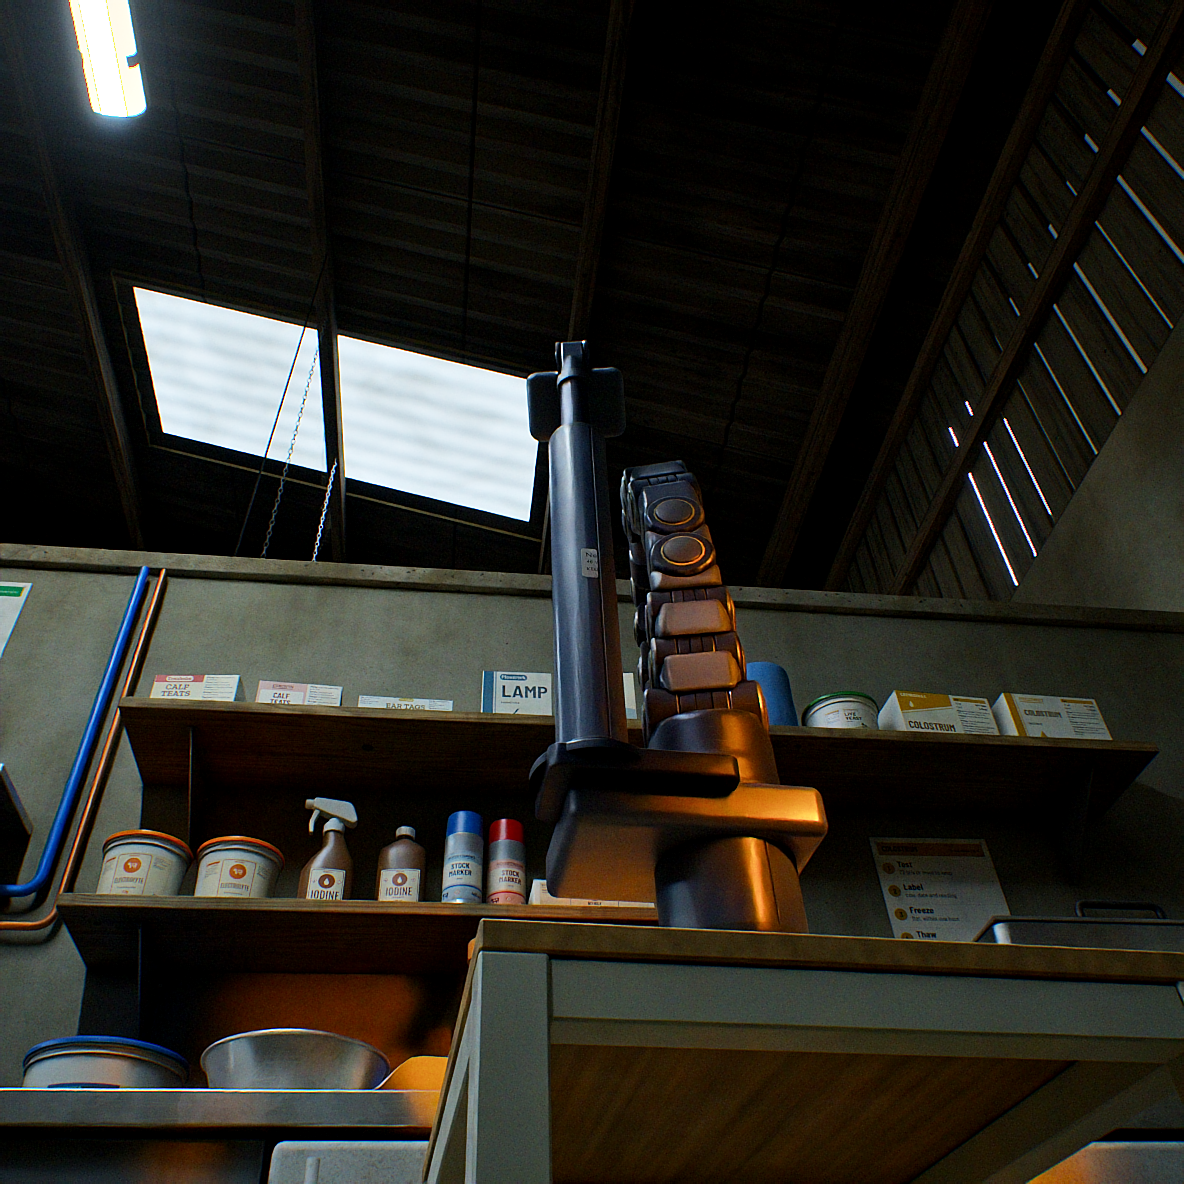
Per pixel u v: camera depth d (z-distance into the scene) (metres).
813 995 0.505
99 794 1.994
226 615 2.319
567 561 0.870
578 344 1.094
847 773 2.072
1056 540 3.460
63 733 2.073
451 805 2.066
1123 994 0.534
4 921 1.787
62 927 1.817
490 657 2.326
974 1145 0.712
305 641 2.296
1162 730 2.413
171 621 2.290
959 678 2.448
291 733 1.917
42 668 2.169
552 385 1.103
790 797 0.750
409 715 1.903
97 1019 1.723
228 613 2.323
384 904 1.678
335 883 1.772
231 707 1.870
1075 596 3.335
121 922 1.660
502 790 2.075
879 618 2.548
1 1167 1.047
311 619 2.339
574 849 0.742
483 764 2.008
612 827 0.722
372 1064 1.251
